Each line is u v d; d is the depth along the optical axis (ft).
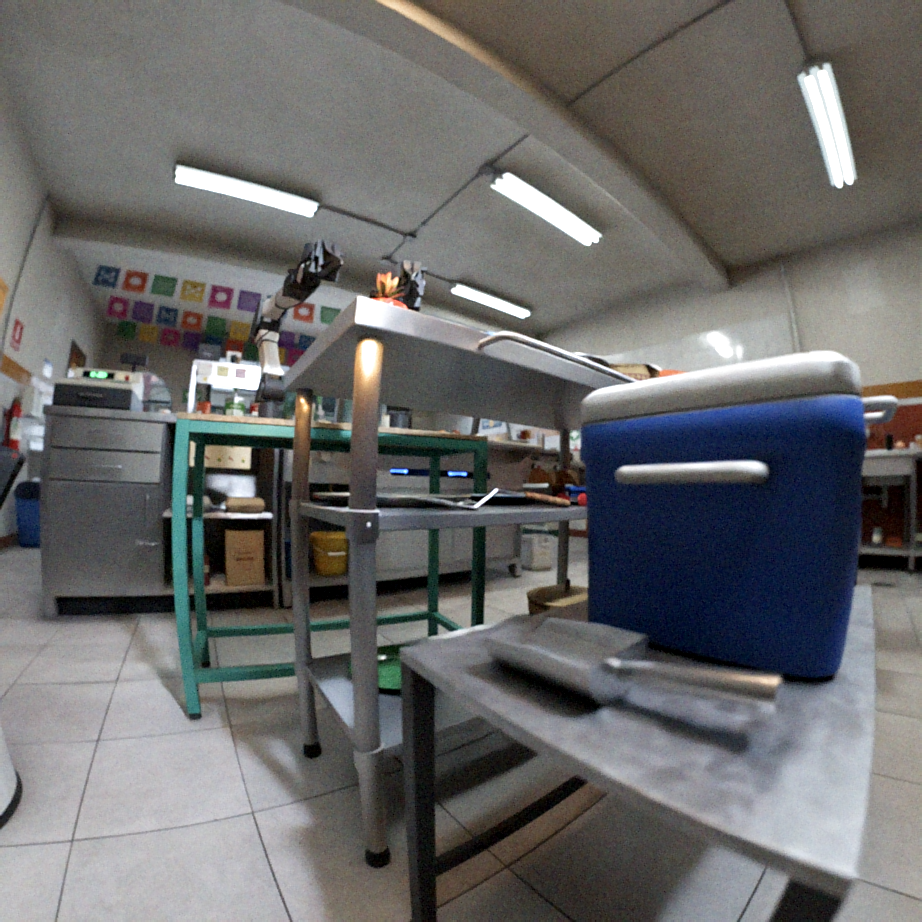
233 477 7.027
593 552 1.358
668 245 9.626
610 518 1.298
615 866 1.427
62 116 4.437
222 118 5.875
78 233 7.763
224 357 17.753
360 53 4.907
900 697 2.215
